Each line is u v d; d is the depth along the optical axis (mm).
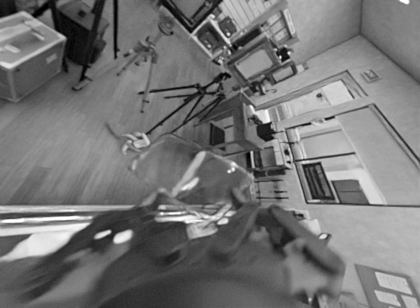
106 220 94
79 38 969
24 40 665
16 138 815
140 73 1634
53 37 789
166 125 1665
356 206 1881
